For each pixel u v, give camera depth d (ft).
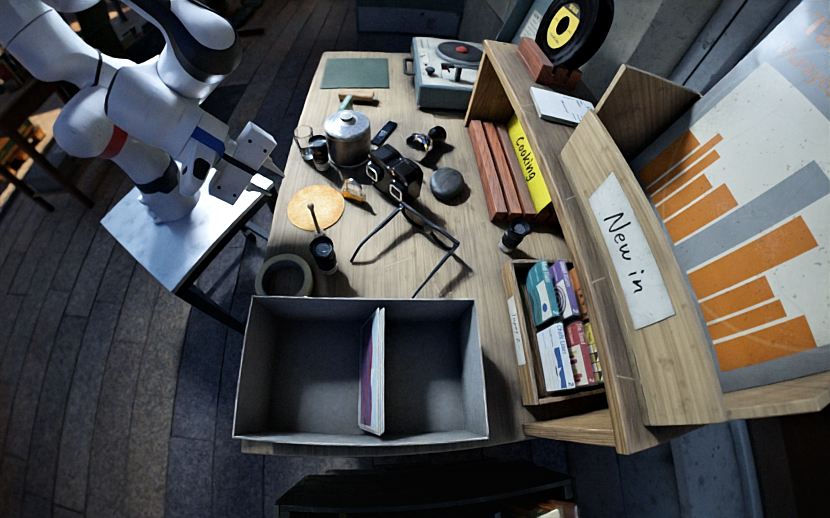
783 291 0.568
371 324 1.329
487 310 1.697
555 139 1.295
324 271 1.652
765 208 0.627
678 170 0.927
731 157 0.726
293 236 1.786
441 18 8.187
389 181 1.838
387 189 1.923
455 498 1.489
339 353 1.486
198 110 1.142
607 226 0.934
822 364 0.439
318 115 2.362
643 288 0.773
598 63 2.814
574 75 1.491
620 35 2.390
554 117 1.350
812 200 0.493
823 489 1.496
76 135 1.122
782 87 0.533
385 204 1.973
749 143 0.662
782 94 0.538
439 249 1.854
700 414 0.542
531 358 1.440
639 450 0.688
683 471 1.705
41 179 3.525
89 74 1.149
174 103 1.025
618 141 1.092
